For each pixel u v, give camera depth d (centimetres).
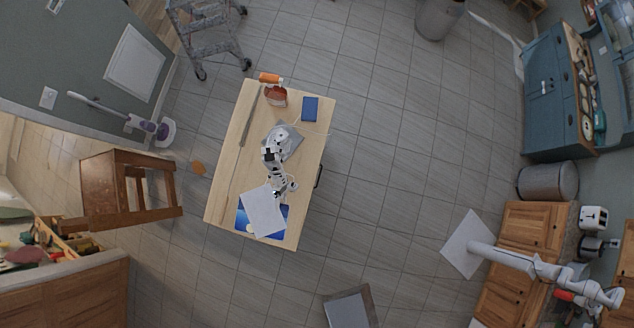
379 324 181.4
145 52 161.8
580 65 116.6
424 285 185.6
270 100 104.9
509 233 166.2
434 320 180.4
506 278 149.1
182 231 192.9
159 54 181.0
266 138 109.7
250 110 113.1
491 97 207.6
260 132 111.7
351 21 217.3
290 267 189.3
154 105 197.2
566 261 98.2
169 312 182.1
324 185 197.8
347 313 175.0
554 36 147.1
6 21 38.3
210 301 184.7
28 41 58.4
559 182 135.5
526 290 120.7
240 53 188.6
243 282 187.4
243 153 110.5
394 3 220.7
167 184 182.3
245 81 115.0
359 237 192.2
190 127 204.6
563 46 135.5
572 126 126.9
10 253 90.5
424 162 199.7
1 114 176.0
